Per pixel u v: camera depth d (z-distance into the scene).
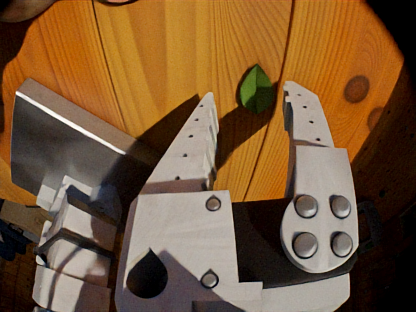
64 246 0.122
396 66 0.074
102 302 0.123
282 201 0.058
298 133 0.073
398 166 1.202
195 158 0.079
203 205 0.059
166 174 0.078
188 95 0.123
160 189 0.074
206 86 0.117
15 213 1.276
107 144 0.137
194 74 0.112
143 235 0.058
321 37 0.081
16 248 1.625
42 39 0.089
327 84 0.103
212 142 0.096
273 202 0.059
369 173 1.327
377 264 2.373
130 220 0.065
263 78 0.106
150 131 0.150
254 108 0.122
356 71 0.090
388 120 0.883
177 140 0.088
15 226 1.320
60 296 0.102
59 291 0.103
